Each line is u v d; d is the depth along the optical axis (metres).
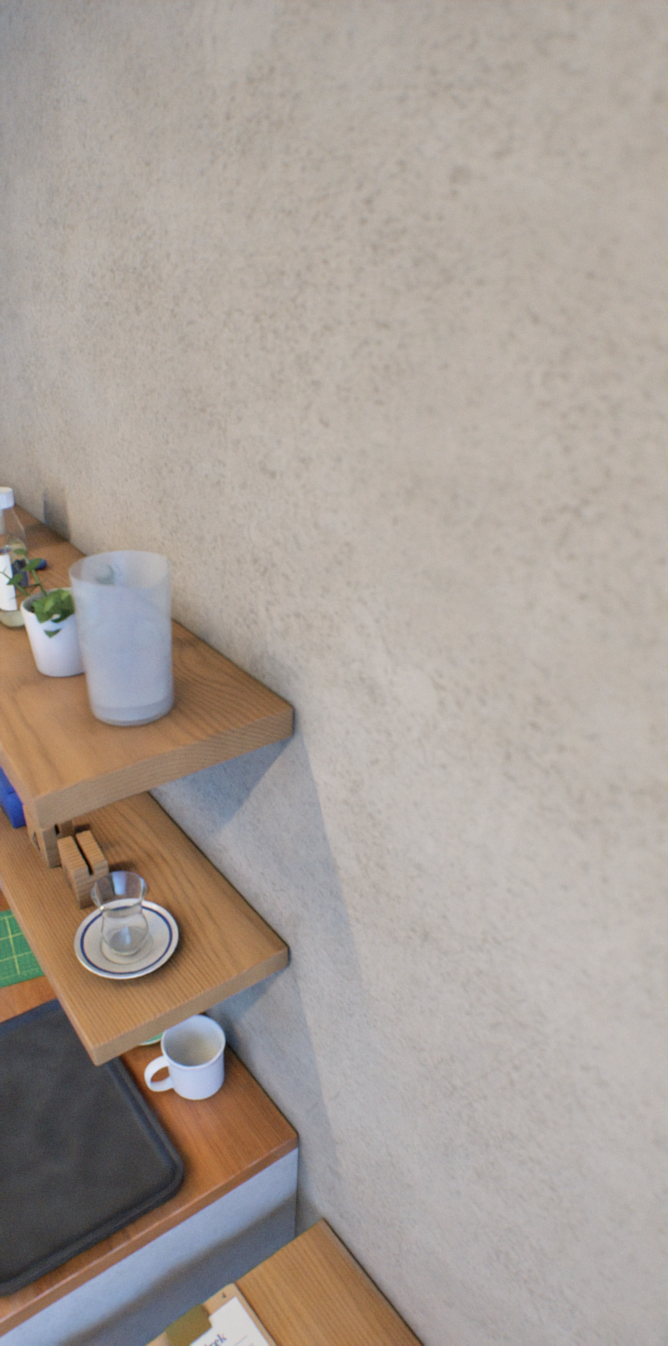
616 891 0.417
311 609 0.595
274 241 0.507
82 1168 0.872
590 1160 0.490
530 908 0.480
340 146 0.430
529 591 0.415
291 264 0.500
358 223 0.438
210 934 0.808
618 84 0.288
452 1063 0.603
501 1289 0.639
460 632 0.468
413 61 0.368
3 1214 0.808
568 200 0.325
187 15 0.512
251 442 0.600
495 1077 0.559
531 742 0.443
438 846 0.543
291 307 0.513
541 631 0.415
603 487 0.358
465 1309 0.712
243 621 0.689
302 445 0.547
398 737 0.548
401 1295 0.842
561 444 0.371
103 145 0.674
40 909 0.825
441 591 0.472
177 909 0.840
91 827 0.961
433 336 0.418
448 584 0.465
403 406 0.454
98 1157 0.887
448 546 0.456
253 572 0.652
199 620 0.763
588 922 0.441
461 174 0.368
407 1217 0.760
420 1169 0.703
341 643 0.574
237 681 0.687
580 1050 0.473
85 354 0.832
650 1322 0.478
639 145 0.290
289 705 0.652
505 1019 0.530
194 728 0.613
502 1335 0.663
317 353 0.505
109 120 0.652
